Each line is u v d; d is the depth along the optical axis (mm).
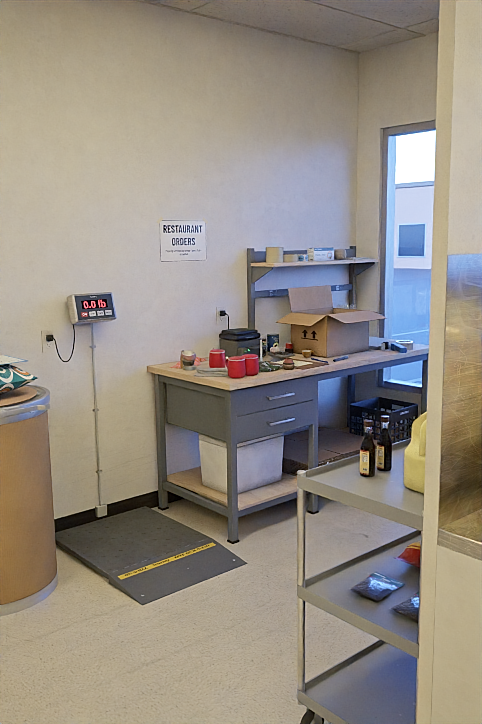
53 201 3618
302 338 4395
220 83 4207
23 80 3445
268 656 2716
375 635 1955
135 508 4168
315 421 4034
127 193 3889
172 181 4070
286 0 3836
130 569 3362
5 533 2997
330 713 2130
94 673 2624
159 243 4060
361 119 4991
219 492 3947
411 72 4643
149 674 2614
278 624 2941
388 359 4354
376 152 4928
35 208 3560
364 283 5146
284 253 4645
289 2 3869
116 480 4064
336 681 2309
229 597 3170
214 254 4329
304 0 3825
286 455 4322
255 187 4478
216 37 4149
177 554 3521
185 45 4018
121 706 2436
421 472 1998
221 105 4231
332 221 4971
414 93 4644
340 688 2272
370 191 5007
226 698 2470
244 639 2834
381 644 2511
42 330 3662
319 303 4616
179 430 4315
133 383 4061
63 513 3867
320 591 2179
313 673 2606
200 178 4195
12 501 2997
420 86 4605
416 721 1887
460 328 1600
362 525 3946
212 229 4297
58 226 3651
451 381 1602
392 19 4201
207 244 4286
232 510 3699
